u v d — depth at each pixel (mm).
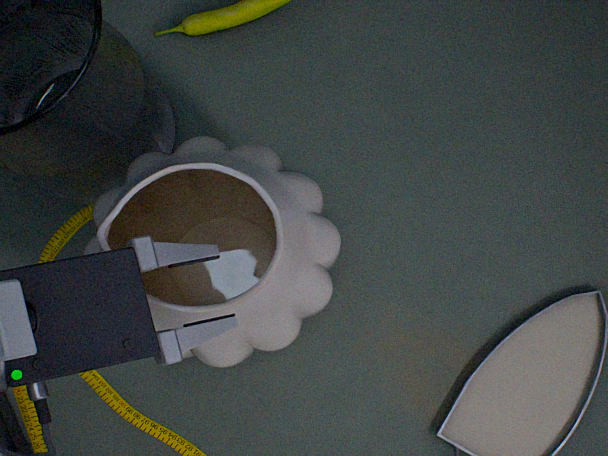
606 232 1009
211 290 989
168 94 1027
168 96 1027
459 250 1008
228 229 998
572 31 1034
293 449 985
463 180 1016
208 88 1028
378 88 1027
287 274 747
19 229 1011
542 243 1008
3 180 1017
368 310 1001
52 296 517
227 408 990
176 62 1031
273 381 993
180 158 767
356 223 1011
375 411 989
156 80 1029
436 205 1013
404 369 994
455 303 1001
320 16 1036
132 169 803
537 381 989
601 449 984
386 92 1027
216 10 1010
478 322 999
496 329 998
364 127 1022
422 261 1006
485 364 992
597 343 994
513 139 1021
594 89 1027
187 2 1039
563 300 989
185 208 981
